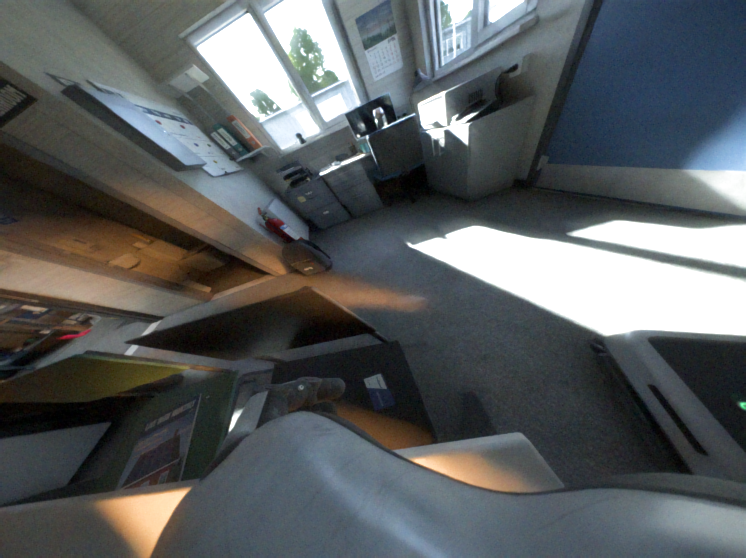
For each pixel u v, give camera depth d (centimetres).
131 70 122.6
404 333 87.7
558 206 114.9
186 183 99.5
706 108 64.3
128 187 95.7
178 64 139.4
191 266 266.5
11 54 63.4
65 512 19.8
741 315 53.7
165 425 51.6
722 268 63.3
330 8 132.3
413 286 108.2
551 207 116.5
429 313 91.0
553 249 93.0
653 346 40.2
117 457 50.2
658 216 86.0
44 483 84.2
